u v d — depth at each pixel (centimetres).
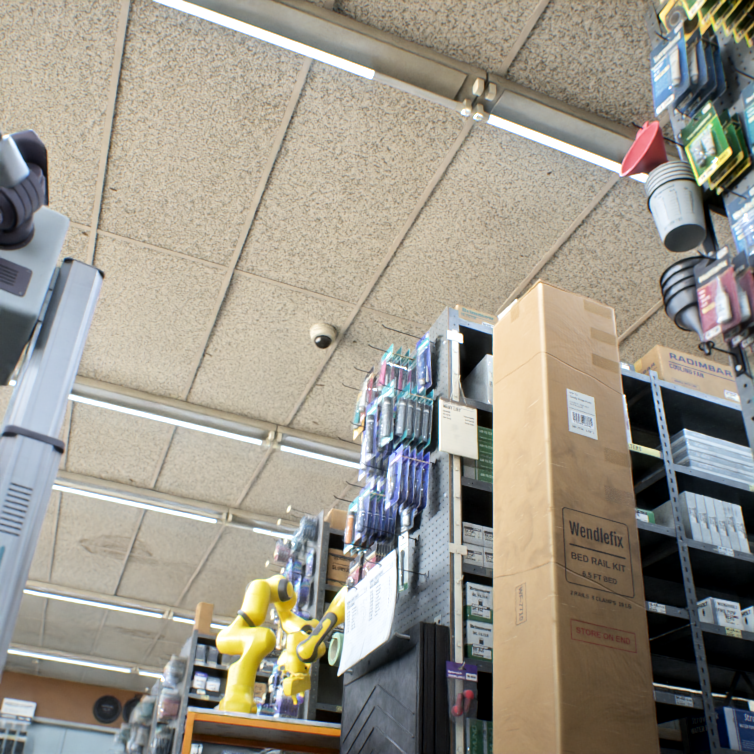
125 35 256.8
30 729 1043.0
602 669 190.8
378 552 266.5
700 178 166.1
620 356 381.5
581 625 194.4
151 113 282.3
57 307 157.3
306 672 370.6
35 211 145.5
